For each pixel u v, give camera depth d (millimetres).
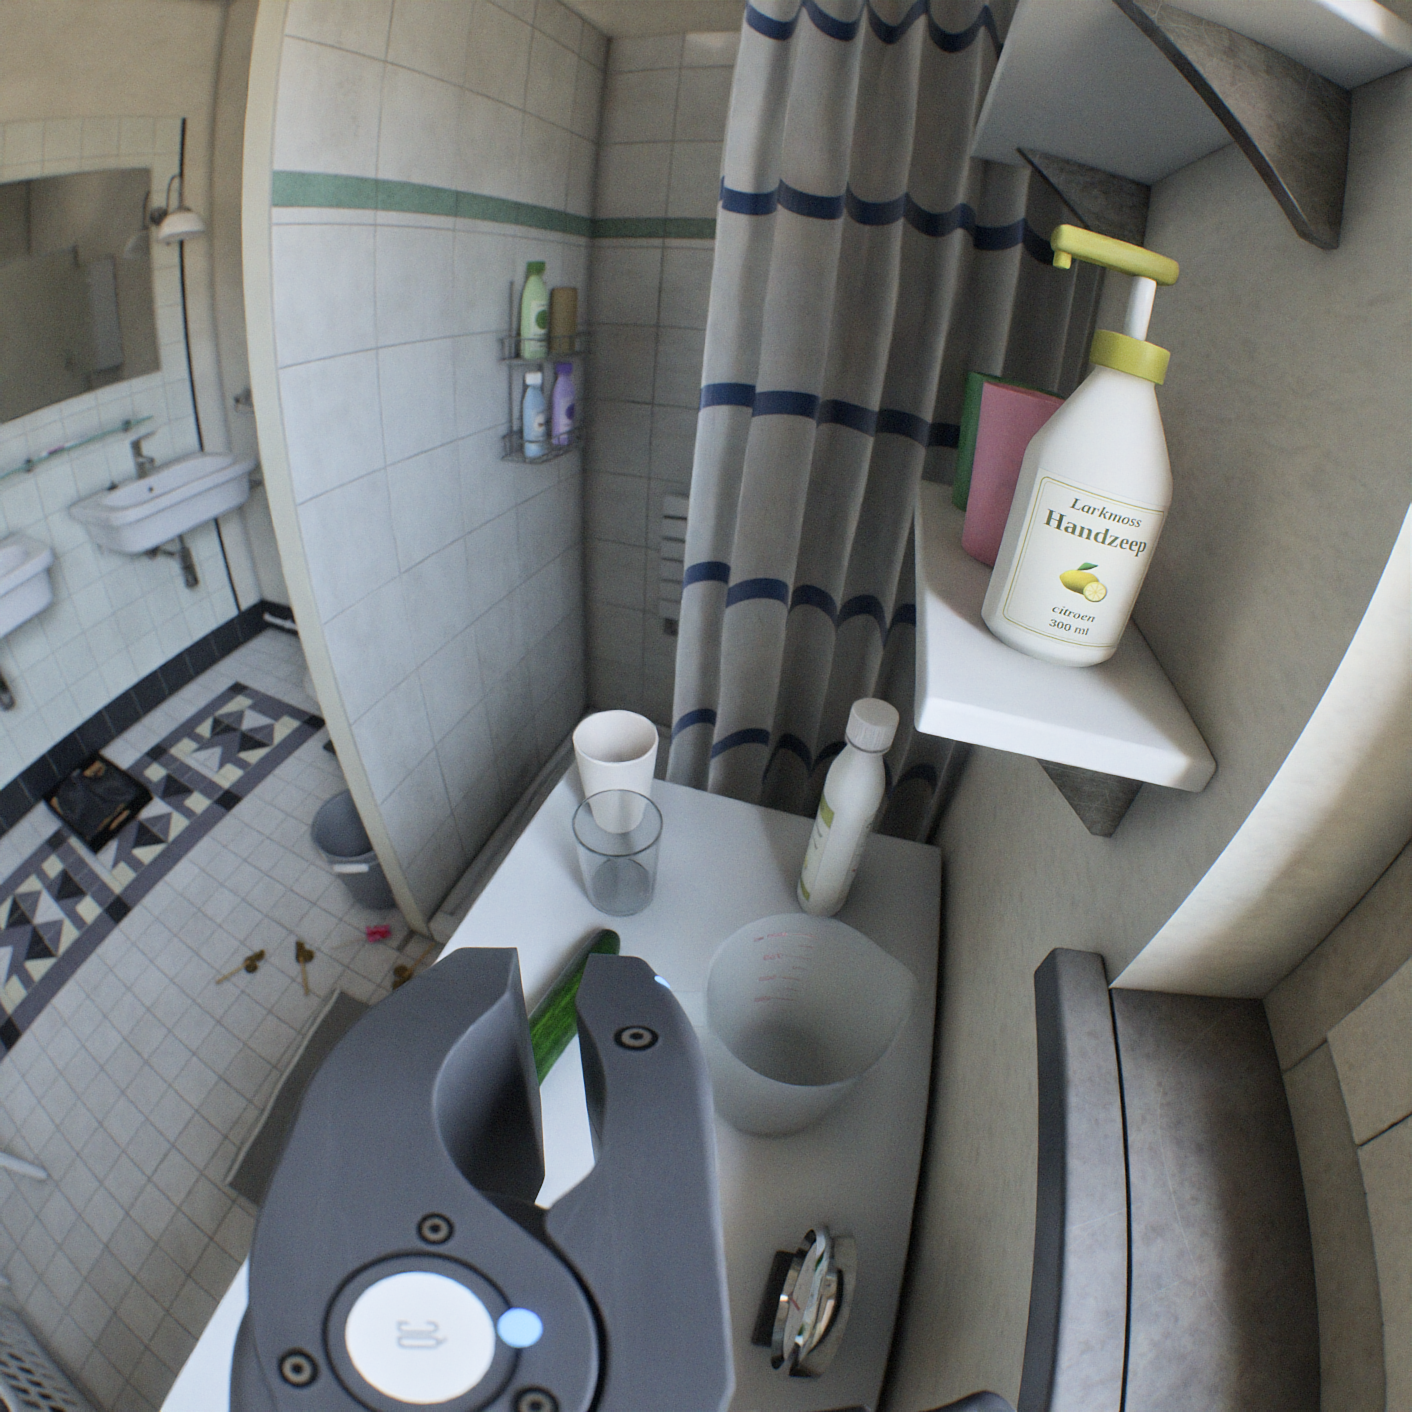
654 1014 110
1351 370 125
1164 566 273
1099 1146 164
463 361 1008
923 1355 205
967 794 610
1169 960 212
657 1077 89
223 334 1664
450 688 1243
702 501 645
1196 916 196
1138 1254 124
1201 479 239
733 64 982
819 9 356
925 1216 312
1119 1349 95
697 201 1186
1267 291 171
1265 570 182
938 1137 359
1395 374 104
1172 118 178
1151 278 170
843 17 371
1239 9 79
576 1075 390
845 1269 217
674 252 1264
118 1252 444
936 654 243
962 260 426
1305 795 157
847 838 474
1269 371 177
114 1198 534
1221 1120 163
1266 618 178
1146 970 218
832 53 392
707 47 967
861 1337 237
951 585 305
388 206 689
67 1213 440
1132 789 258
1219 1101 170
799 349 545
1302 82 90
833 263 494
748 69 410
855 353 542
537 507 1431
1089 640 234
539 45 800
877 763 457
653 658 1881
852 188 435
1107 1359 93
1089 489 204
